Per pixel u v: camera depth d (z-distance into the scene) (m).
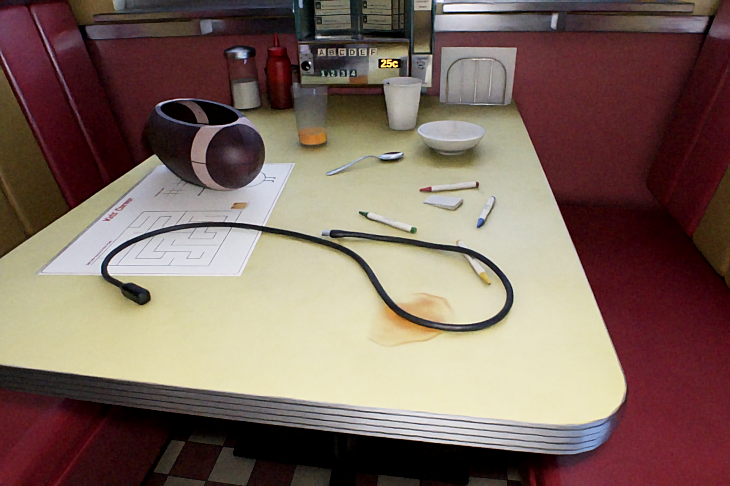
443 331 0.465
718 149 0.986
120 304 0.518
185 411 0.428
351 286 0.535
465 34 1.206
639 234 1.198
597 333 0.455
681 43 1.137
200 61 1.342
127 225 0.679
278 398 0.400
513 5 1.070
